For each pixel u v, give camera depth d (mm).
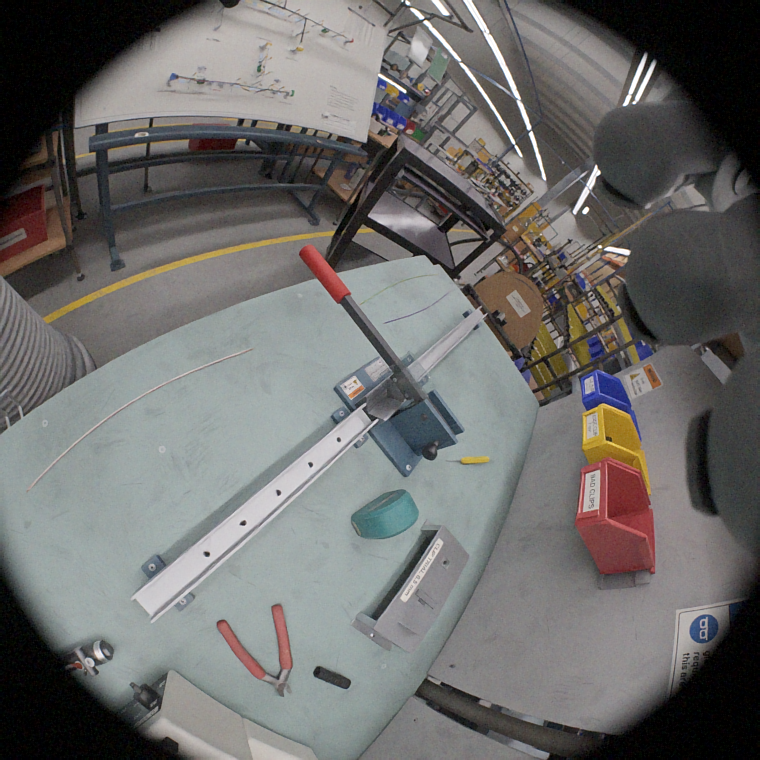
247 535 217
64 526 123
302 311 411
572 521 346
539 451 587
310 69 796
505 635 247
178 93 478
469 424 533
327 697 183
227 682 144
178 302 1102
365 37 783
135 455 205
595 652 143
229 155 1308
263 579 229
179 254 1184
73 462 155
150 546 177
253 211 1645
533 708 126
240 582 214
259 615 206
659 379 404
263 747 91
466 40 3548
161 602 141
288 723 141
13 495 90
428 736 146
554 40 2346
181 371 269
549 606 245
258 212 1670
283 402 334
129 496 185
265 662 179
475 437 528
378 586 294
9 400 275
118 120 373
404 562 329
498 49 2061
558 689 131
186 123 1613
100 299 832
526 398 752
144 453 212
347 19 617
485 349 713
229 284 1318
